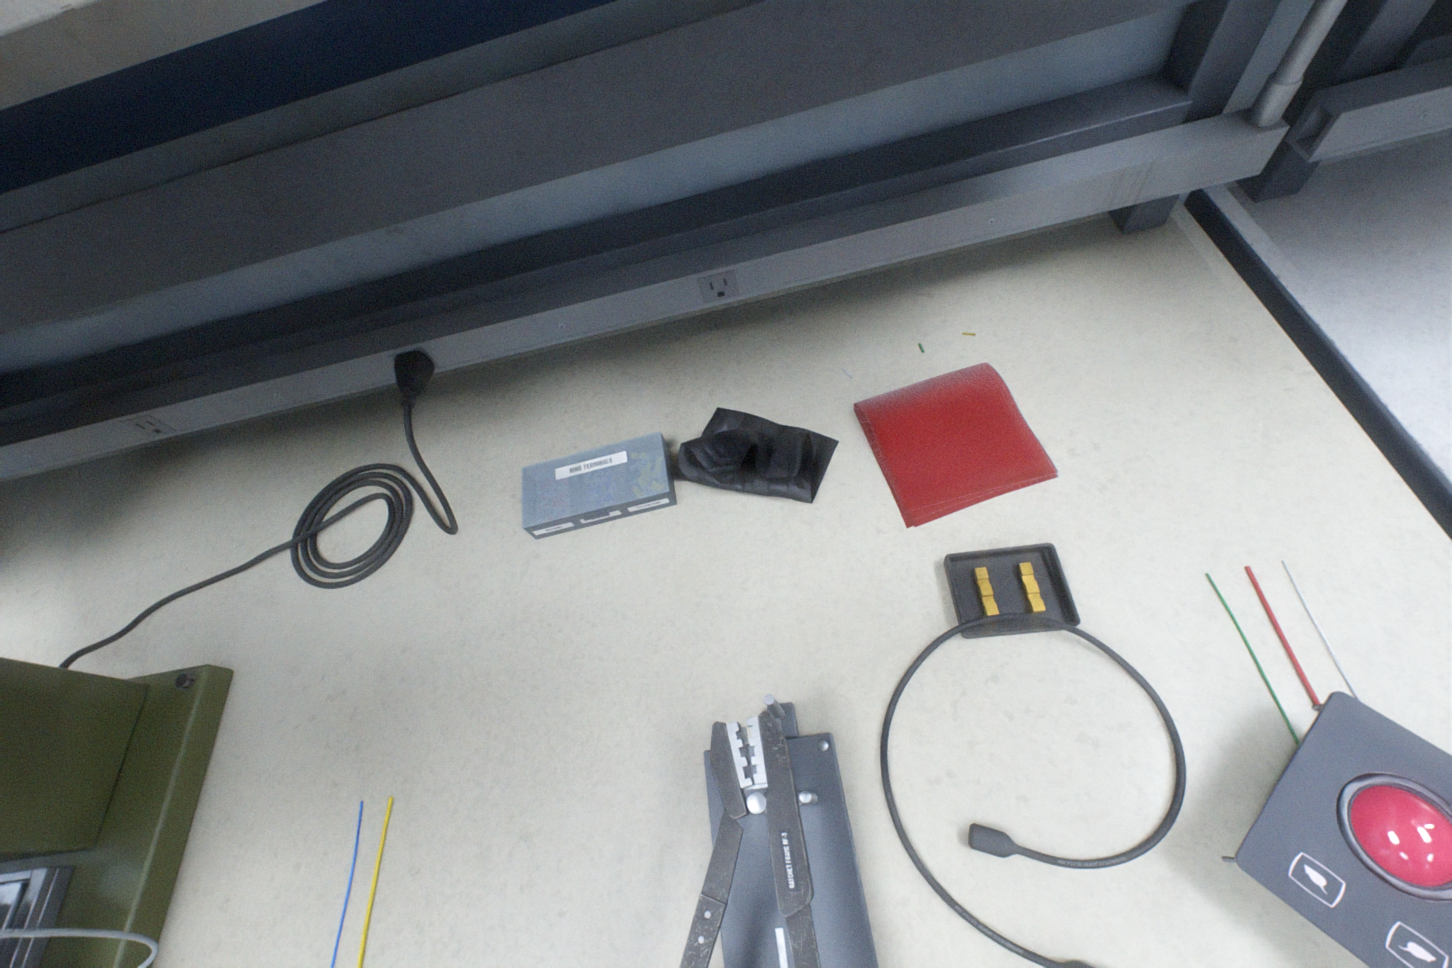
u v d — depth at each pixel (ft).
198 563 2.147
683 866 1.391
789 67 1.351
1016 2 1.289
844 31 1.301
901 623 1.545
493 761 1.596
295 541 2.050
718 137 1.720
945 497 1.663
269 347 1.949
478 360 1.949
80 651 1.864
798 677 1.535
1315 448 1.536
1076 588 1.497
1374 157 1.917
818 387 1.946
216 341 1.978
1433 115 1.563
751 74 1.355
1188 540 1.495
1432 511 1.482
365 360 1.895
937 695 1.449
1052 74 1.670
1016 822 1.300
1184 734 1.311
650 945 1.333
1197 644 1.386
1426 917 1.006
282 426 2.398
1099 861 1.227
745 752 1.264
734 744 1.248
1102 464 1.631
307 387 1.972
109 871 1.572
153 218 1.491
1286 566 1.418
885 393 1.841
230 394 1.961
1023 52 1.612
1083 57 1.640
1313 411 1.581
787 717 1.460
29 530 2.420
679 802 1.456
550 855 1.460
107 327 2.054
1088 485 1.612
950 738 1.401
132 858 1.576
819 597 1.621
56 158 1.576
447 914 1.447
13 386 2.105
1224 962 1.133
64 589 2.225
